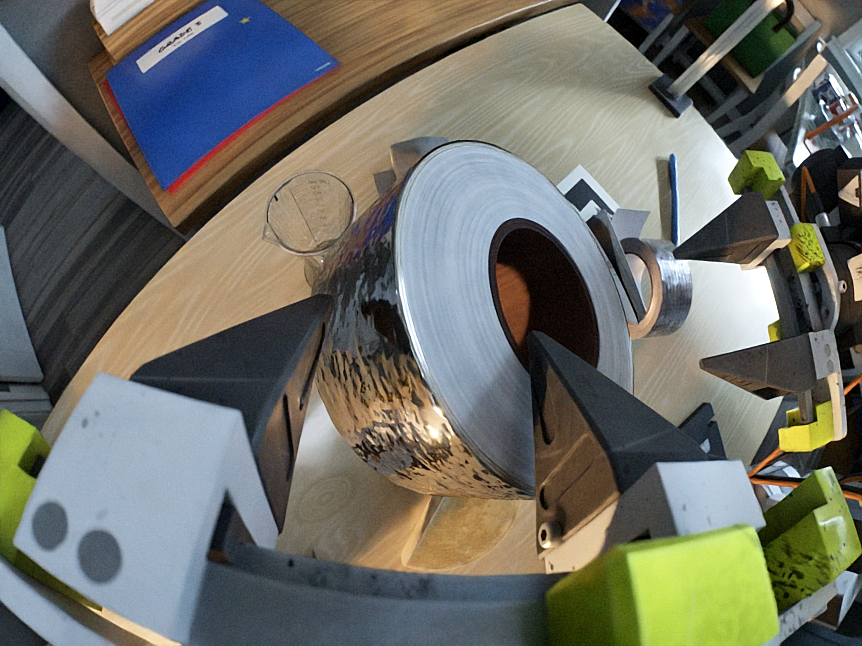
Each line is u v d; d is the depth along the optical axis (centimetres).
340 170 33.7
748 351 12.8
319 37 37.8
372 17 39.2
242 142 35.0
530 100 37.5
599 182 37.1
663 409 35.0
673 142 40.0
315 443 30.5
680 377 35.7
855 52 50.9
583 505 6.2
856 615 64.5
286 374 6.3
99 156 51.5
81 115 41.2
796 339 11.6
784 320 14.3
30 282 93.6
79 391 27.5
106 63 33.8
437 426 8.9
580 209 36.3
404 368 8.9
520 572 31.1
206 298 30.7
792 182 17.4
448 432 8.8
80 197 100.9
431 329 9.1
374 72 37.9
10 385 71.7
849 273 11.1
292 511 29.5
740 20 22.7
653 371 35.3
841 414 10.7
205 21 35.4
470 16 41.0
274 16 36.6
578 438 7.1
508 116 36.8
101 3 23.7
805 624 92.2
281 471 6.4
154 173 32.4
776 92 70.5
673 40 108.4
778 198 14.8
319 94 36.7
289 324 8.0
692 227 38.4
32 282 93.8
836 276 11.2
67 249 98.2
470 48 37.6
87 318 97.3
